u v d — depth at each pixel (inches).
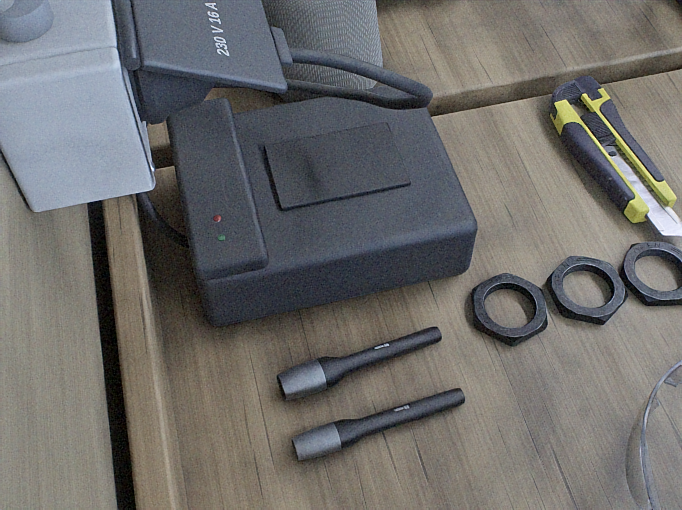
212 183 20.36
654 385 20.39
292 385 19.64
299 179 21.00
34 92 12.35
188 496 18.86
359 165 21.26
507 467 19.21
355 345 21.08
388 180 20.97
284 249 19.92
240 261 19.08
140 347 18.41
